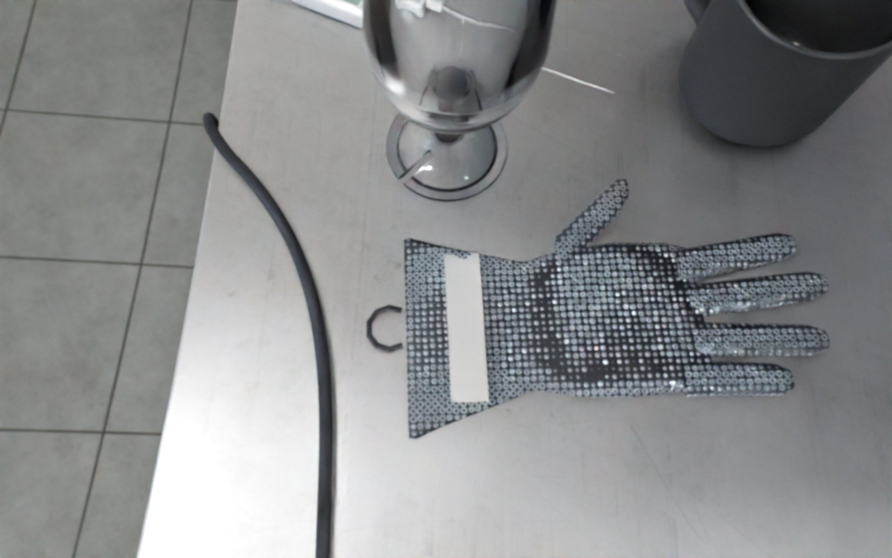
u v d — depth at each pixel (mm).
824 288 423
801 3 461
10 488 1246
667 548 379
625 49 487
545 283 421
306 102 469
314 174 451
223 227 437
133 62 1546
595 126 466
